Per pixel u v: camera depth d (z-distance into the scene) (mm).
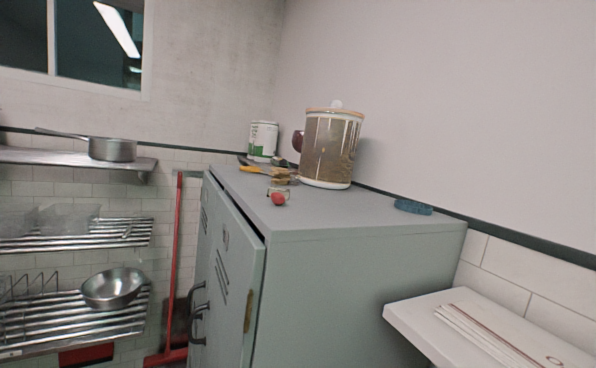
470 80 496
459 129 510
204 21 1266
